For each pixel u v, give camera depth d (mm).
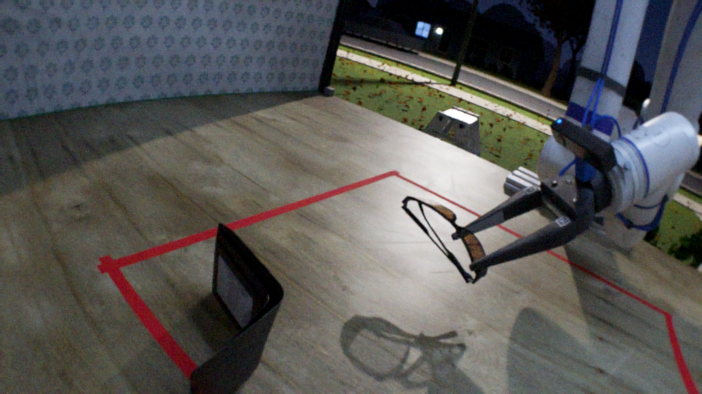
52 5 643
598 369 416
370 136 1132
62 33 696
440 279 562
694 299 647
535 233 455
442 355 419
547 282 613
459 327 470
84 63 783
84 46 762
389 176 884
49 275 353
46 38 667
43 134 653
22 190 469
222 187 659
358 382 362
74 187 529
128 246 454
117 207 521
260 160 799
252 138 901
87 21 738
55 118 738
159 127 833
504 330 478
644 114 710
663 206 485
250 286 349
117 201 534
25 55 640
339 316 447
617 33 522
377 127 1240
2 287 305
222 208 599
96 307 346
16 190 462
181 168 684
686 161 430
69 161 593
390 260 580
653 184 439
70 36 718
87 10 723
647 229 508
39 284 334
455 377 389
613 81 546
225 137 869
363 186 802
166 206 562
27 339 268
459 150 1234
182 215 552
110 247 440
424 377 383
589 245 797
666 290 662
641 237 566
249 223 580
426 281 550
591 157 421
